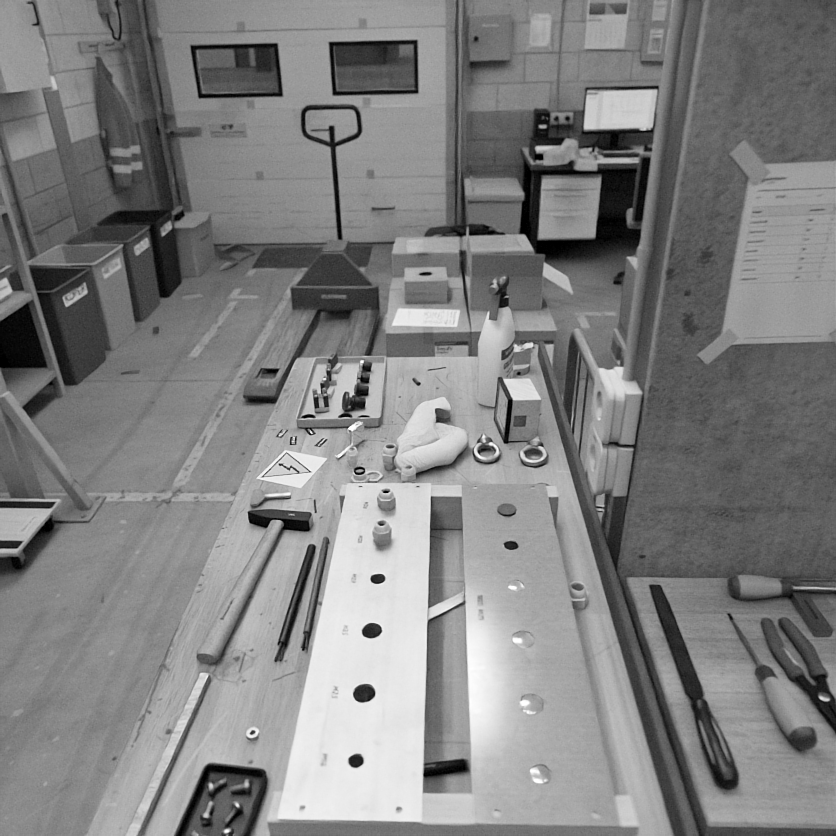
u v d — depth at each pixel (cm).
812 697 81.4
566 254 551.0
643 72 526.1
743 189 76.6
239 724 81.0
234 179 568.6
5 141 366.8
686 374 87.6
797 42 69.6
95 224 469.9
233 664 88.6
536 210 506.2
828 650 88.5
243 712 82.4
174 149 558.7
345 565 94.2
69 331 354.3
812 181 75.9
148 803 71.7
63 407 343.7
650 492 96.4
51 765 175.5
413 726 72.3
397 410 146.2
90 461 299.8
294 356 374.7
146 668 201.6
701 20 70.1
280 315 447.5
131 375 374.1
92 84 466.6
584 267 520.9
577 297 464.6
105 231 449.5
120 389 359.7
